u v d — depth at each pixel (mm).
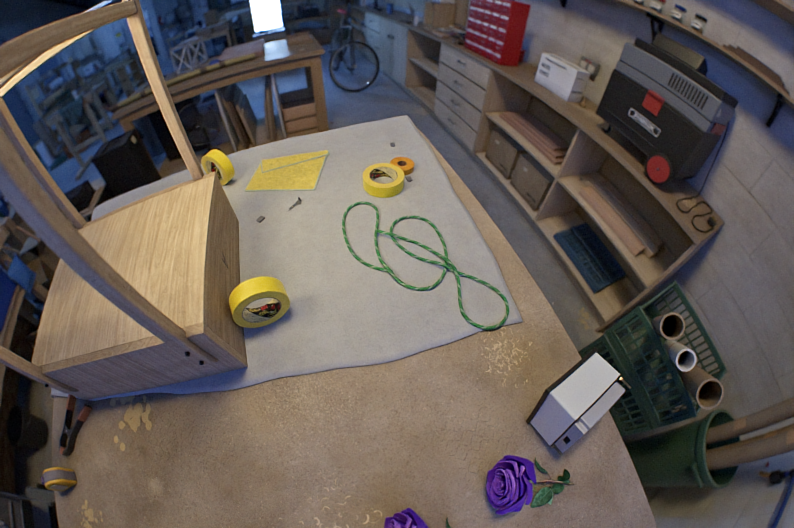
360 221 745
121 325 369
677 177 858
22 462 700
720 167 812
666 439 793
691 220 836
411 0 3005
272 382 508
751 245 726
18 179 105
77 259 182
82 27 148
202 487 374
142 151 1711
